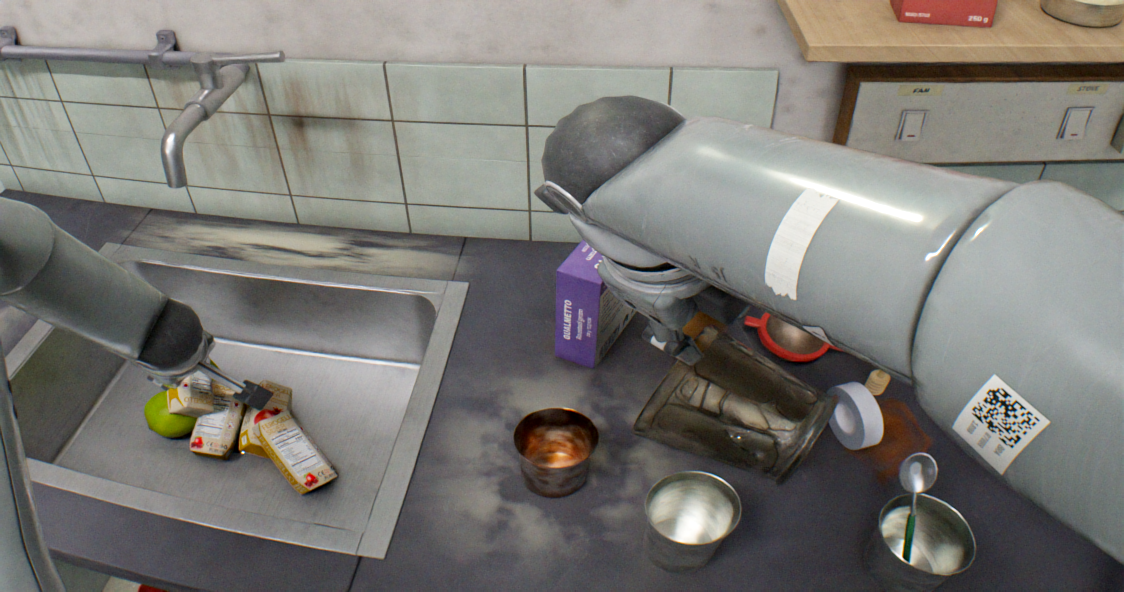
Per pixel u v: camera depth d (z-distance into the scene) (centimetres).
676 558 48.7
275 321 95.8
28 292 45.1
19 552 26.4
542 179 90.5
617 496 58.6
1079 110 68.1
